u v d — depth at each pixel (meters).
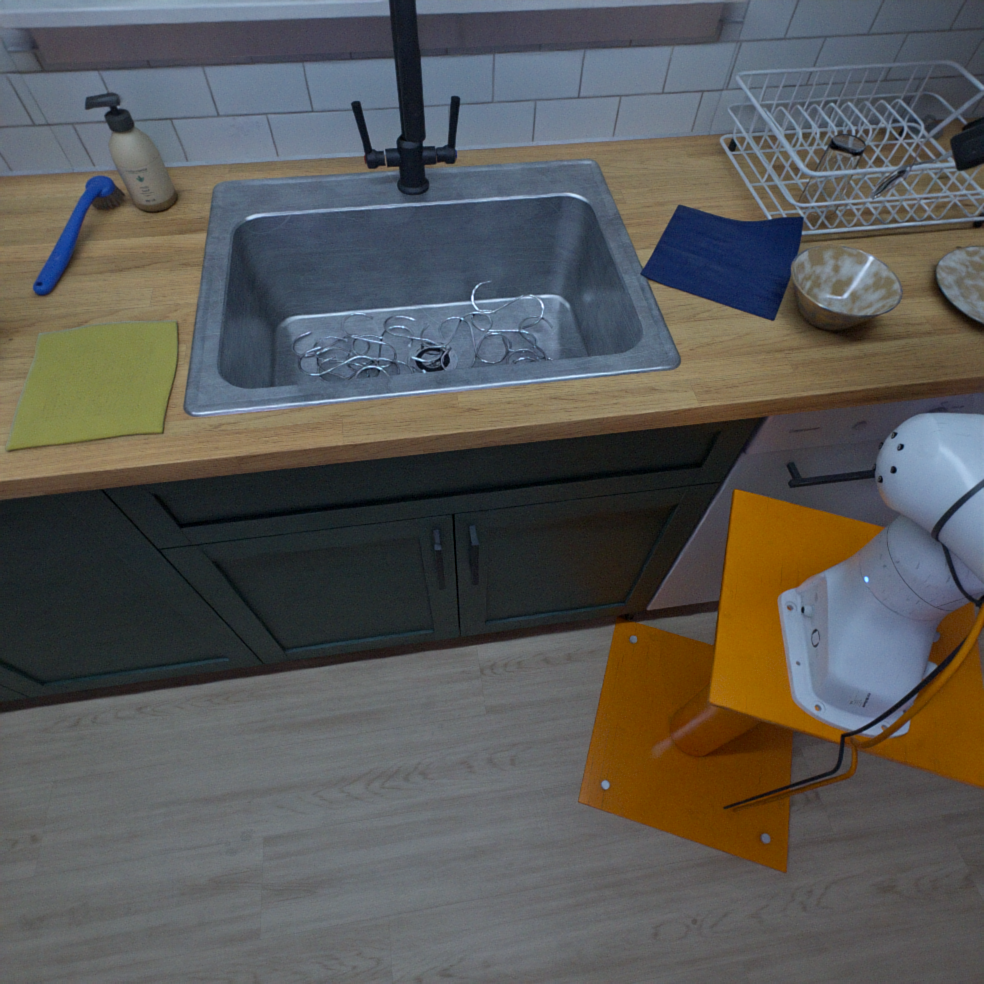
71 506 0.831
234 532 0.946
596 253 1.048
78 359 0.831
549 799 1.398
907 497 0.572
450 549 1.100
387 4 0.894
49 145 1.024
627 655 1.564
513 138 1.128
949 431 0.553
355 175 1.071
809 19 1.039
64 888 1.289
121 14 0.859
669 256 0.980
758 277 0.959
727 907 1.299
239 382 0.909
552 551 1.188
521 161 1.113
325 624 1.317
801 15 1.033
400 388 0.819
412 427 0.791
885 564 0.701
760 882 1.324
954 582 0.644
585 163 1.110
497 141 1.128
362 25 0.947
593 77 1.063
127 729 1.454
